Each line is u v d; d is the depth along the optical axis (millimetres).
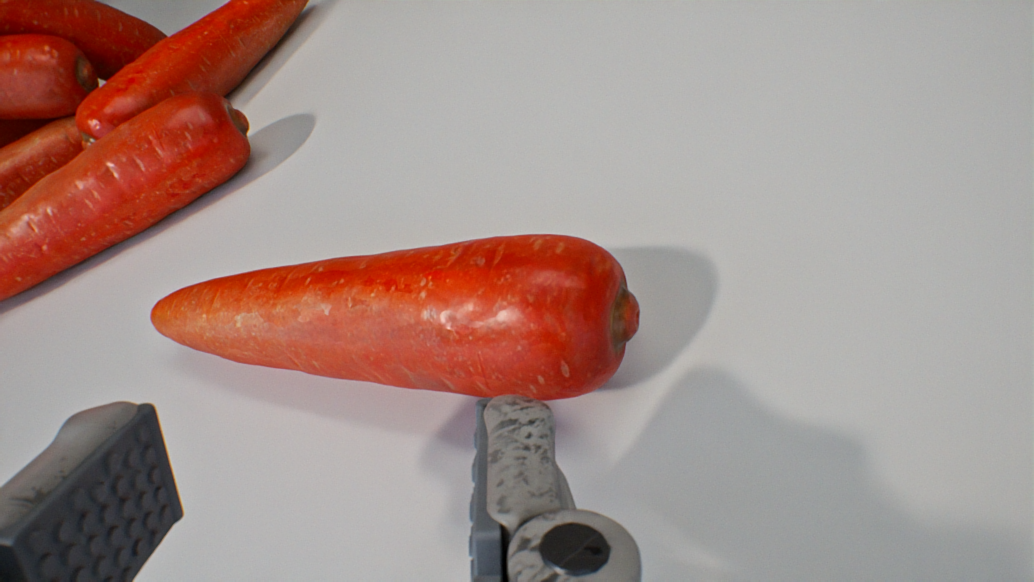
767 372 151
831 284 160
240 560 162
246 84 343
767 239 175
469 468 159
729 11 249
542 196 214
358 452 172
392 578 147
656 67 240
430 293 143
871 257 162
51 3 311
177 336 195
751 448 141
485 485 89
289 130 296
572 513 82
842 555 123
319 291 161
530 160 228
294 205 255
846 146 188
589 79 249
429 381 152
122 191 253
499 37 291
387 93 290
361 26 345
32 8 304
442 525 151
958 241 157
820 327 154
